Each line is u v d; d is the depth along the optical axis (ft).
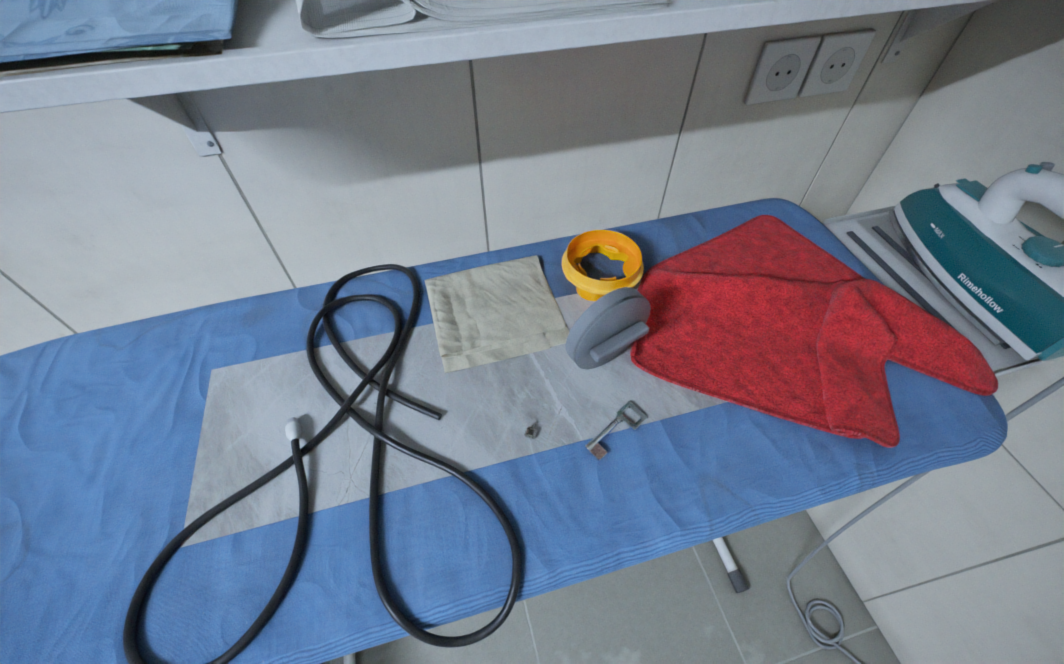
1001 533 2.644
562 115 2.093
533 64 1.892
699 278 1.843
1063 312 1.614
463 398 1.600
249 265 2.235
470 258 2.032
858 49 2.217
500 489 1.410
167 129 1.712
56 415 1.554
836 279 1.938
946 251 1.929
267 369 1.668
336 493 1.398
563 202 2.465
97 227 1.908
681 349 1.715
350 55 1.049
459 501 1.388
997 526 2.657
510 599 1.224
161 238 2.016
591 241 1.989
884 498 2.678
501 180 2.260
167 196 1.891
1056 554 2.404
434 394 1.609
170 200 1.906
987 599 2.799
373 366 1.678
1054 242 1.743
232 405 1.579
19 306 2.074
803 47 2.130
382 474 1.435
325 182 2.027
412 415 1.559
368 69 1.080
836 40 2.149
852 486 1.430
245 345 1.735
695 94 2.195
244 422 1.540
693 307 1.838
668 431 1.530
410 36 1.066
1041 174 1.684
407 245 2.399
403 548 1.306
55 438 1.504
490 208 2.366
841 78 2.315
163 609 1.212
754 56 2.131
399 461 1.461
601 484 1.420
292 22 1.113
